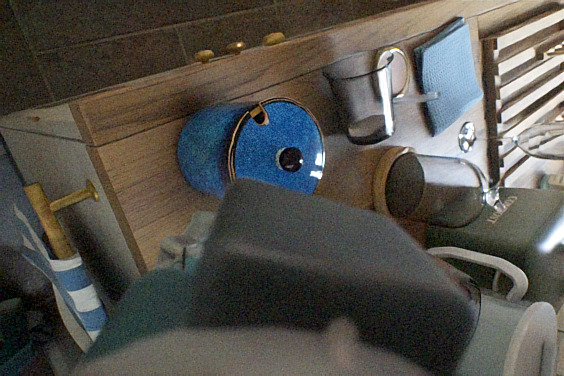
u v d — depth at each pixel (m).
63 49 1.126
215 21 1.399
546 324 0.471
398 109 0.630
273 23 1.550
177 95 0.403
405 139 0.652
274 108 0.343
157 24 1.276
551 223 0.615
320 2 1.684
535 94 0.887
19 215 0.651
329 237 0.053
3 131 0.911
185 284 0.074
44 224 0.436
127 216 0.387
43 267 0.611
